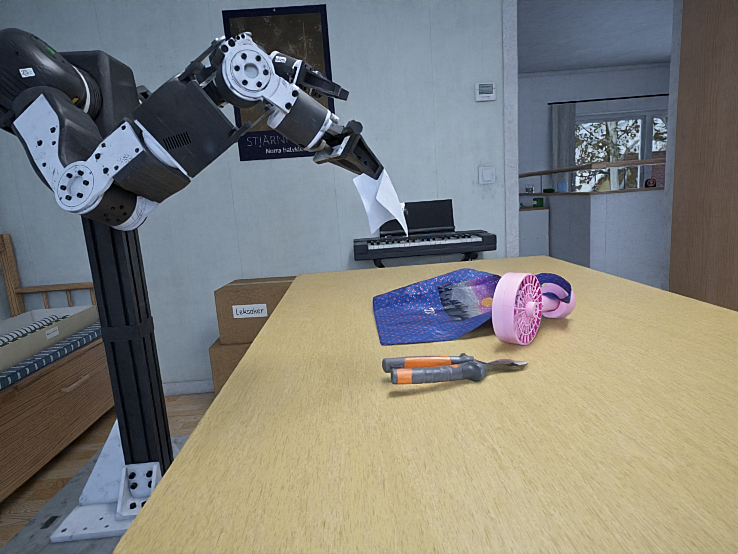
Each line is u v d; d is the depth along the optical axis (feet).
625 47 18.567
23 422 5.503
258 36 7.555
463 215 8.173
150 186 1.775
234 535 1.146
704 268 7.497
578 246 12.777
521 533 1.085
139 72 7.616
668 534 1.055
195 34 7.542
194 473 1.425
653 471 1.279
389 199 2.019
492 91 7.762
